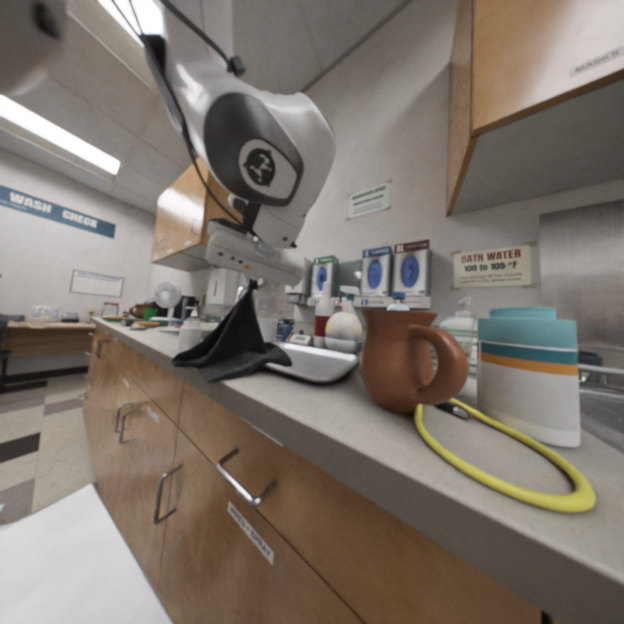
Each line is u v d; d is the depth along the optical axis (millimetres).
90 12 925
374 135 837
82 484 871
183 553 336
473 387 323
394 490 126
